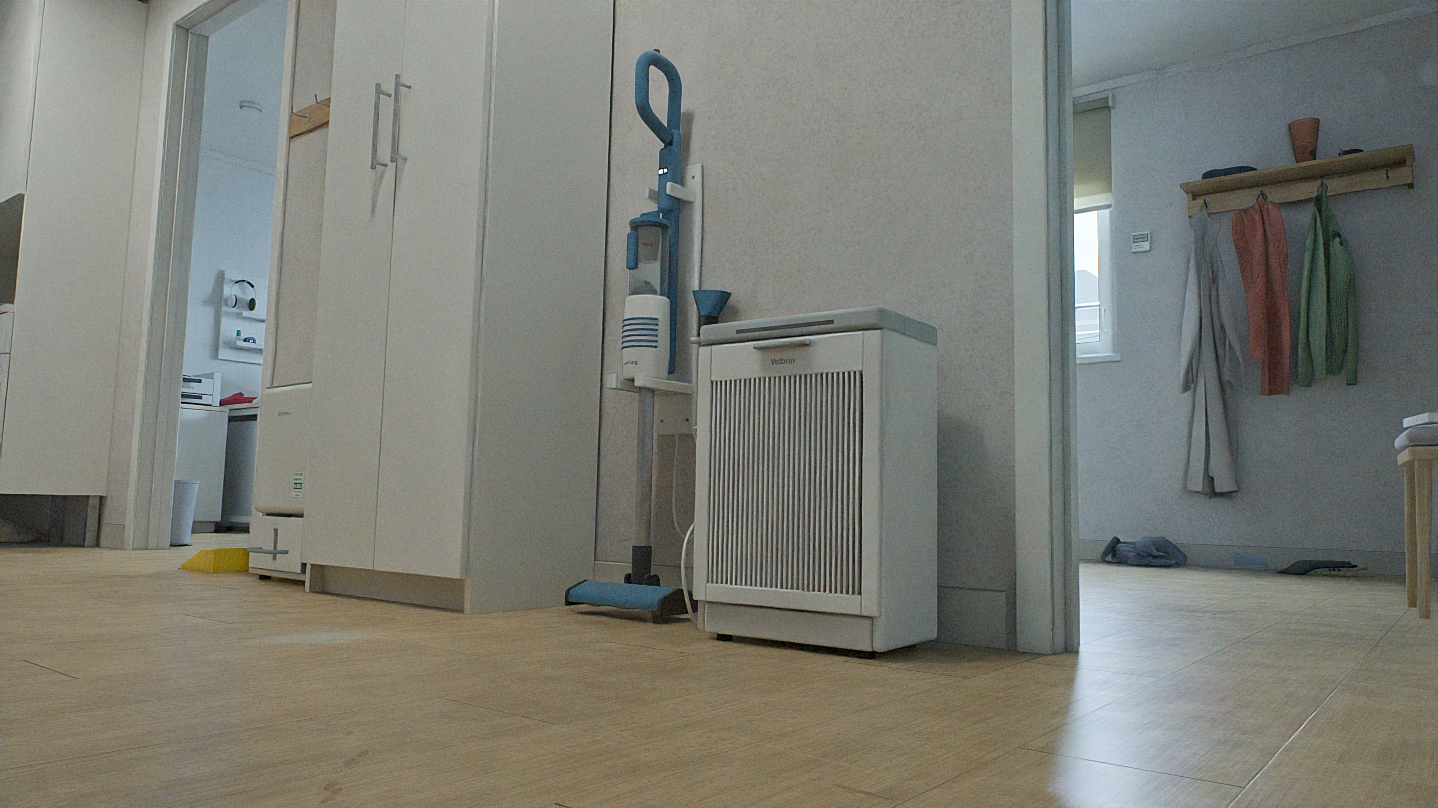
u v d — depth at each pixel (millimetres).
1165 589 2860
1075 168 4758
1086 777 813
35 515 4285
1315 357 3940
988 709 1081
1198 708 1113
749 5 2009
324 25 3099
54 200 3721
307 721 951
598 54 2200
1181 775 825
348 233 2213
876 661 1400
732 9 2037
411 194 2071
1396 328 3906
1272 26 4149
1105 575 3438
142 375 3688
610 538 2113
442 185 2004
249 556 2520
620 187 2195
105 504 3821
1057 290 1585
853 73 1834
